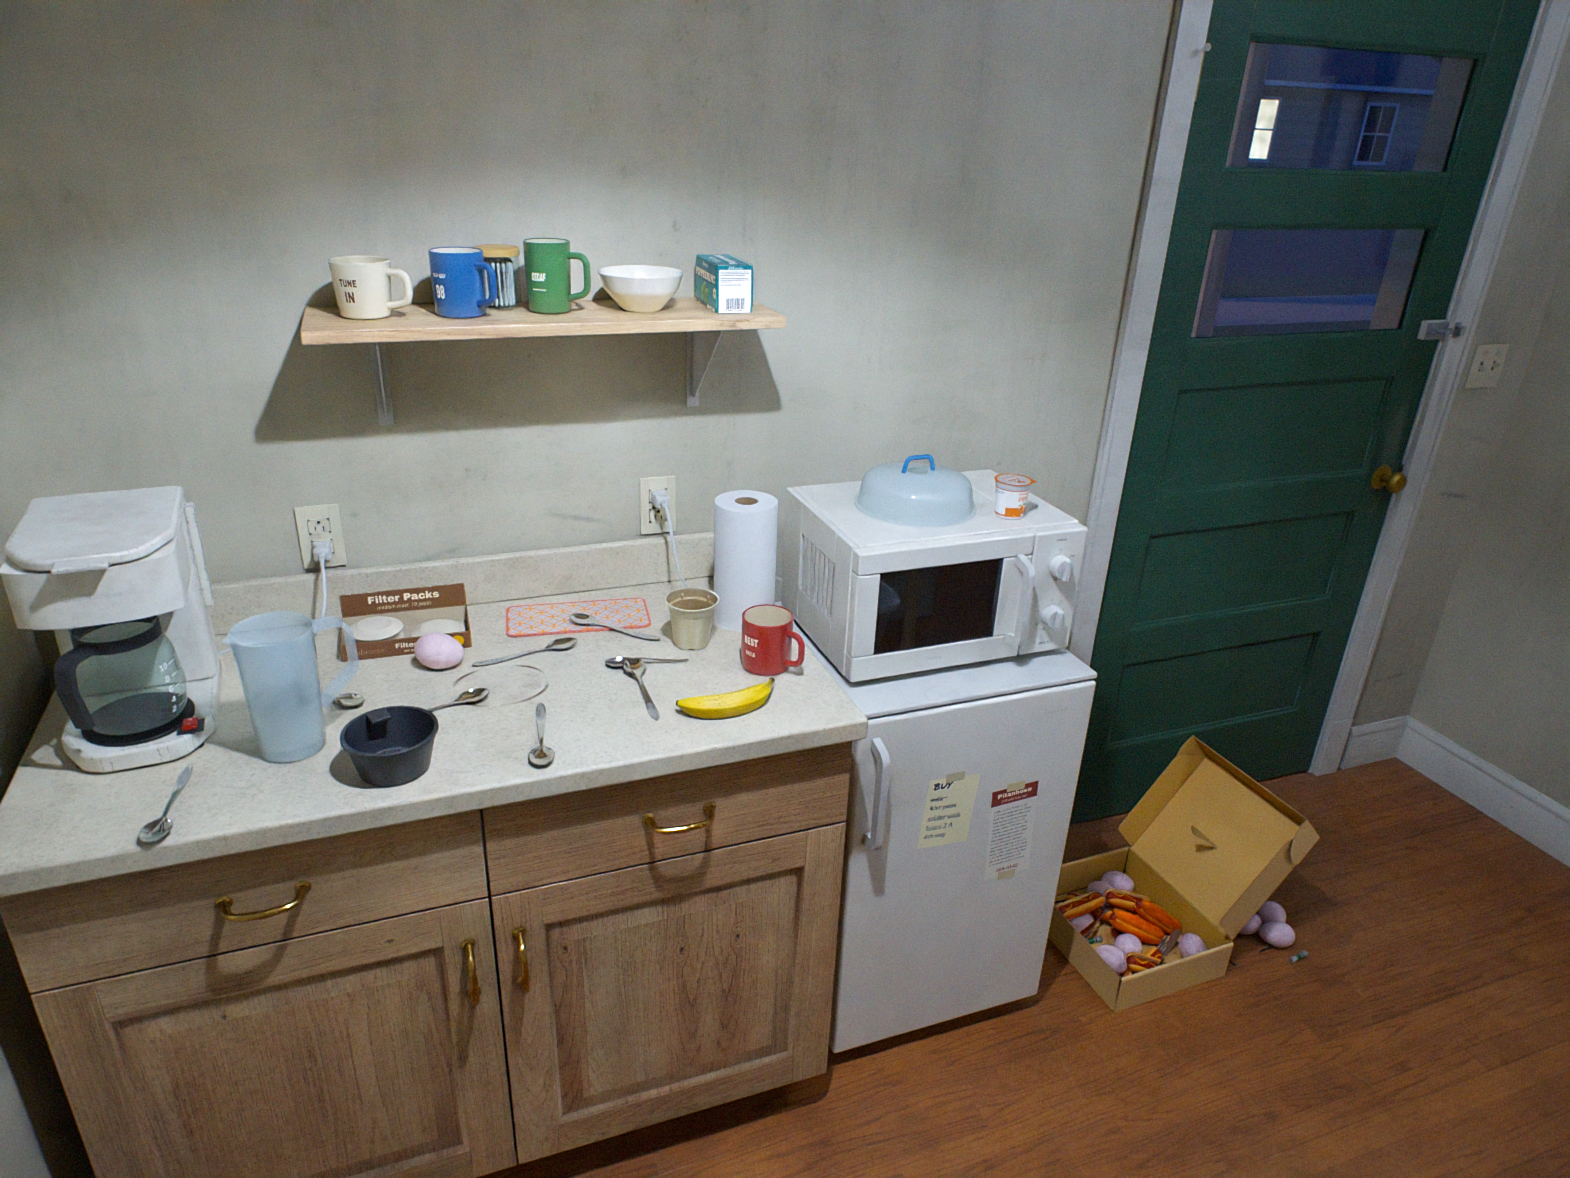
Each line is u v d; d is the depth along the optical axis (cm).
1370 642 294.8
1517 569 282.2
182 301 159.0
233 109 151.5
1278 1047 219.1
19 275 150.5
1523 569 280.7
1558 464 269.1
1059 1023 222.7
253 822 133.1
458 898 150.8
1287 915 256.0
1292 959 240.8
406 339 153.0
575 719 158.1
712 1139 194.7
